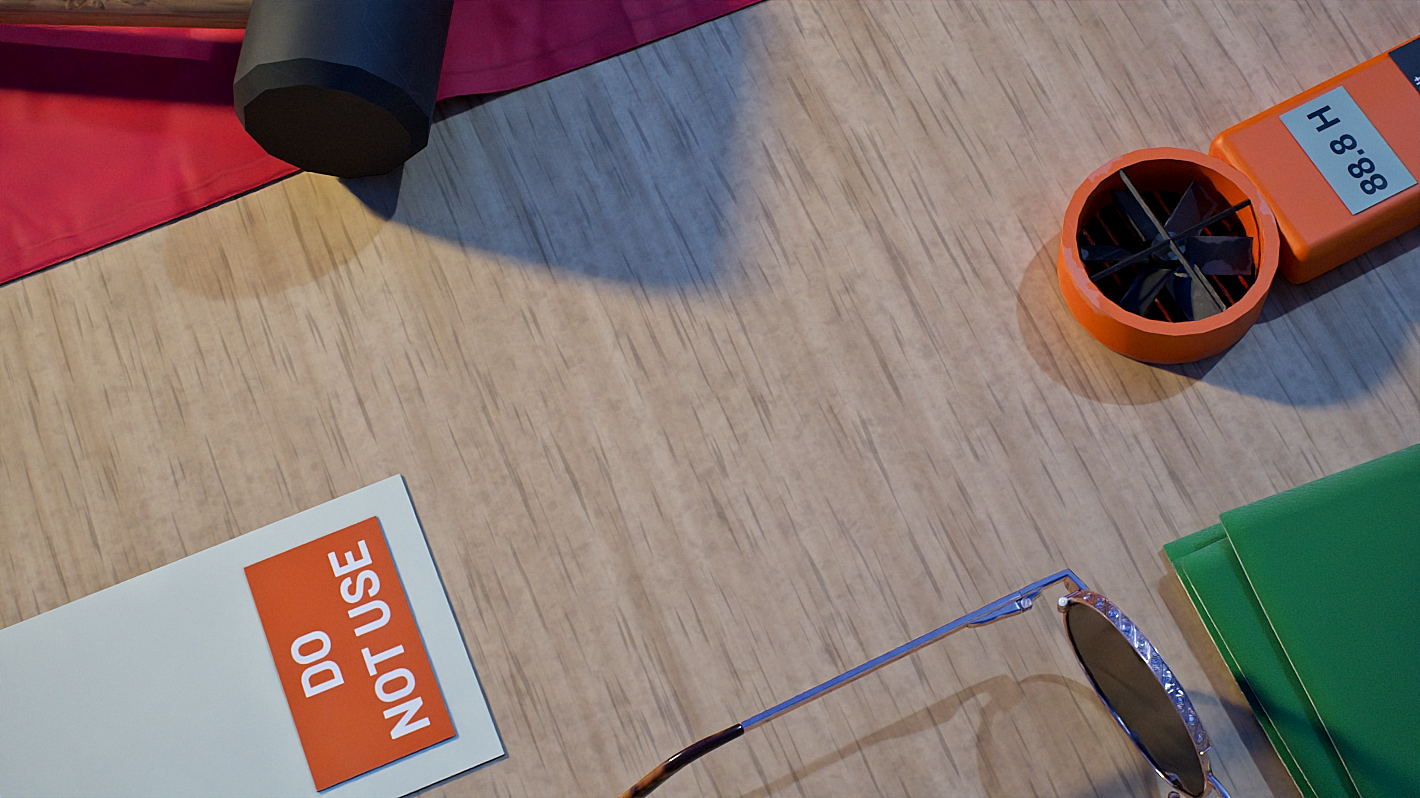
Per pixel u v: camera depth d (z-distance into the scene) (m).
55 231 0.693
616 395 0.657
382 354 0.668
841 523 0.635
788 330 0.663
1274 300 0.657
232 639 0.630
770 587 0.628
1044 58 0.699
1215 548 0.616
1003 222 0.674
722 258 0.675
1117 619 0.569
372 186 0.694
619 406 0.655
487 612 0.630
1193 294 0.648
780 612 0.624
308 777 0.611
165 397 0.666
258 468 0.654
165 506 0.650
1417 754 0.583
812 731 0.609
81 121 0.710
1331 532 0.612
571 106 0.702
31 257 0.689
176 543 0.645
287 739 0.616
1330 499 0.617
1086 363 0.652
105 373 0.671
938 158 0.685
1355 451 0.635
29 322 0.680
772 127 0.694
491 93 0.706
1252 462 0.635
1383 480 0.618
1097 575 0.623
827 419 0.649
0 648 0.633
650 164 0.691
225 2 0.683
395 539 0.640
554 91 0.705
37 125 0.711
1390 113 0.659
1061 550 0.627
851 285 0.668
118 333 0.676
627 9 0.715
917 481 0.639
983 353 0.655
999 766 0.601
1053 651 0.614
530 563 0.635
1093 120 0.688
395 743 0.613
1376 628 0.599
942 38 0.705
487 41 0.713
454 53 0.708
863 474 0.641
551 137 0.698
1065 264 0.647
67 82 0.717
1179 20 0.702
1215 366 0.649
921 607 0.622
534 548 0.637
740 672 0.617
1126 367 0.651
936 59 0.701
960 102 0.694
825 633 0.621
